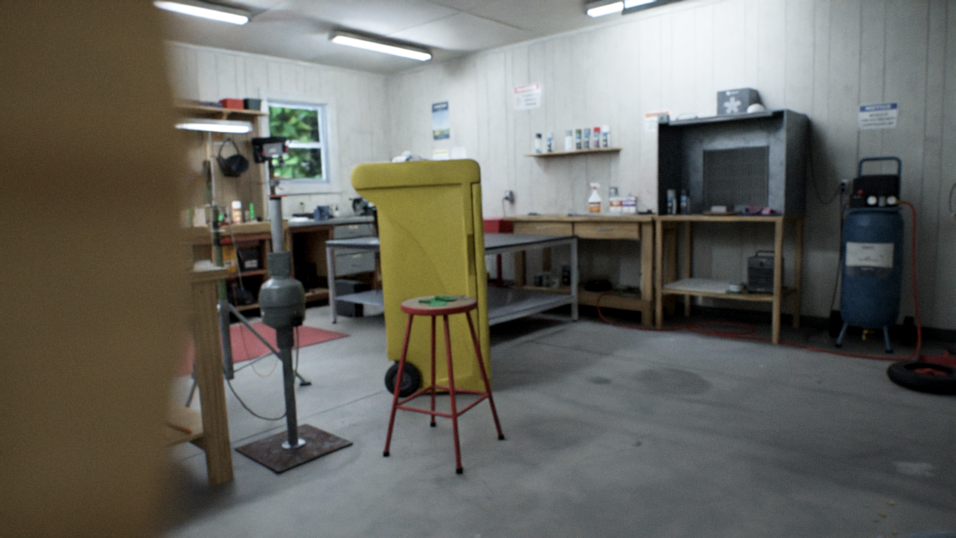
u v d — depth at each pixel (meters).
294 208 6.635
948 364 3.525
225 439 2.359
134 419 0.118
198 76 5.746
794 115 4.152
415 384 3.301
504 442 2.679
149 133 0.117
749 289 4.393
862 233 3.859
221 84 5.924
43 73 0.103
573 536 1.920
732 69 4.780
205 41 5.583
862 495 2.090
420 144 7.221
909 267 4.143
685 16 4.976
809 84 4.428
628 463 2.427
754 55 4.658
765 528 1.917
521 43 6.074
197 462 2.553
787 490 2.153
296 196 6.645
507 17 5.195
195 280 0.126
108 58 0.111
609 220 4.928
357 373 3.813
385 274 3.259
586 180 5.784
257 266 5.663
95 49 0.109
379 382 3.612
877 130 4.177
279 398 3.369
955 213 3.933
